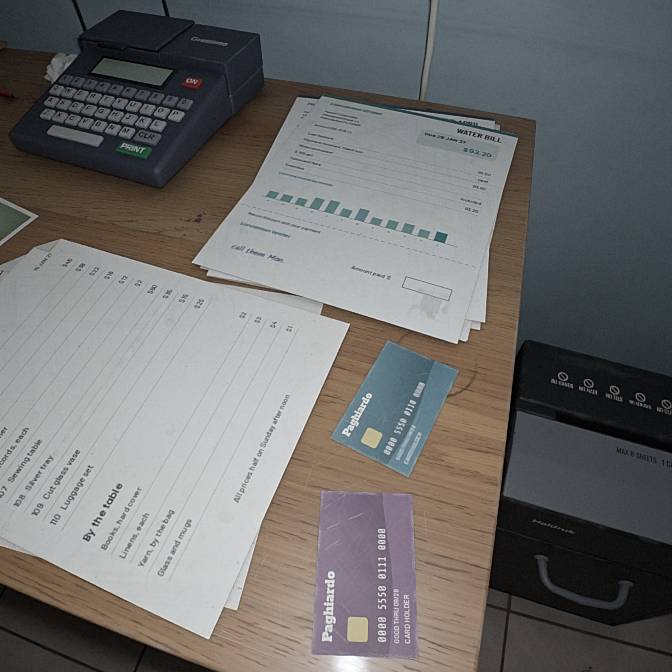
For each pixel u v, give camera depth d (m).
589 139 0.574
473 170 0.468
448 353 0.354
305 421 0.322
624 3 0.457
